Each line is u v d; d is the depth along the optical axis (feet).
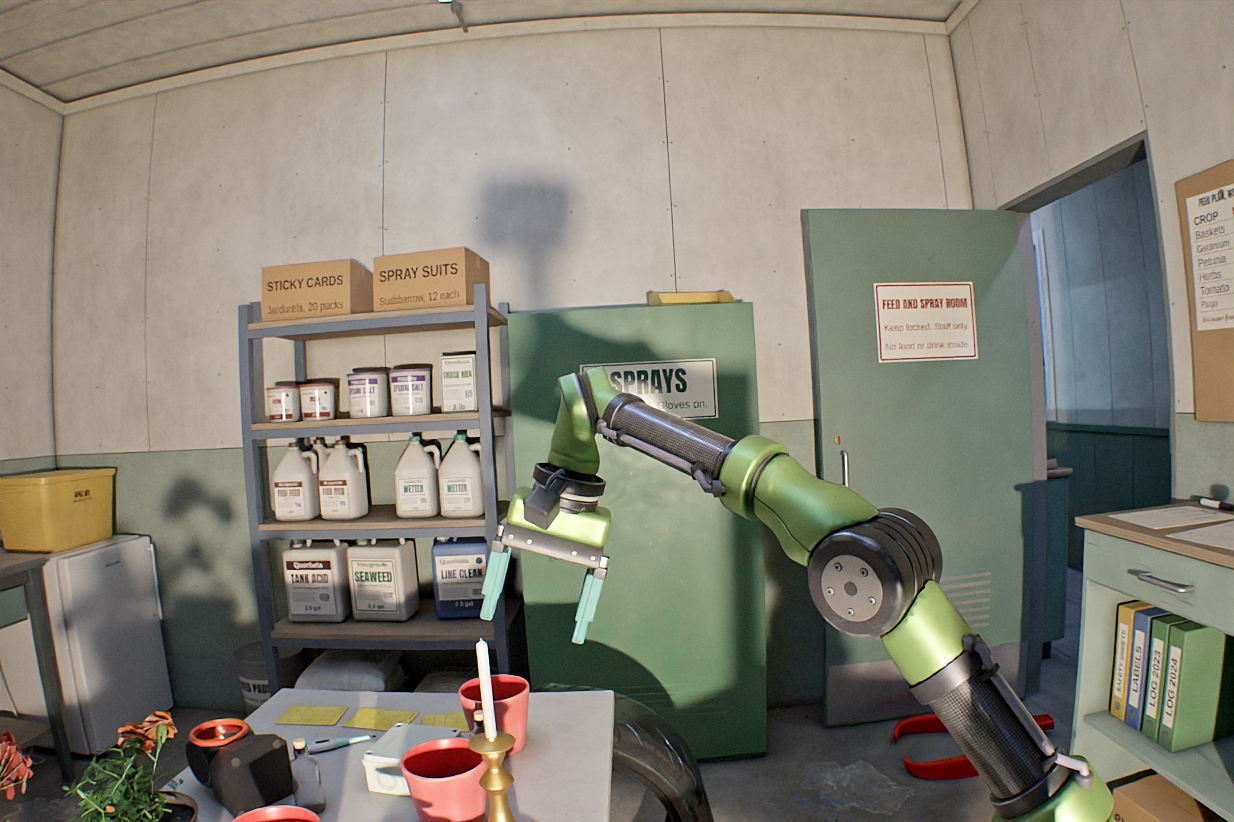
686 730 7.801
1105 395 13.122
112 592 7.922
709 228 9.225
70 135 9.105
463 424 7.583
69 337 9.140
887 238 8.391
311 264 7.877
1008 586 8.421
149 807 1.862
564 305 9.216
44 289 8.944
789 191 9.231
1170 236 5.386
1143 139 5.582
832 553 1.448
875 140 9.237
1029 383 8.393
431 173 9.181
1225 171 4.550
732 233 9.229
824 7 9.017
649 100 9.201
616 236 9.214
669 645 7.789
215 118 9.135
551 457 2.120
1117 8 5.540
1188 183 5.013
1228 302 4.707
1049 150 7.192
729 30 9.202
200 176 9.142
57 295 9.130
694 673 7.795
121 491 9.172
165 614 9.196
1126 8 5.410
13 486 7.238
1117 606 5.143
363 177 9.171
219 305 9.165
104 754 7.413
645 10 9.092
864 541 1.390
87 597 7.415
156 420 9.169
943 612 1.365
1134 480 12.220
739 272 9.235
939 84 9.238
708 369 7.758
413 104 9.168
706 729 7.803
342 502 7.806
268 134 9.148
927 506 8.420
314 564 7.943
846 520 1.471
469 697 3.272
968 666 1.300
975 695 1.287
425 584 9.231
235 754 2.451
